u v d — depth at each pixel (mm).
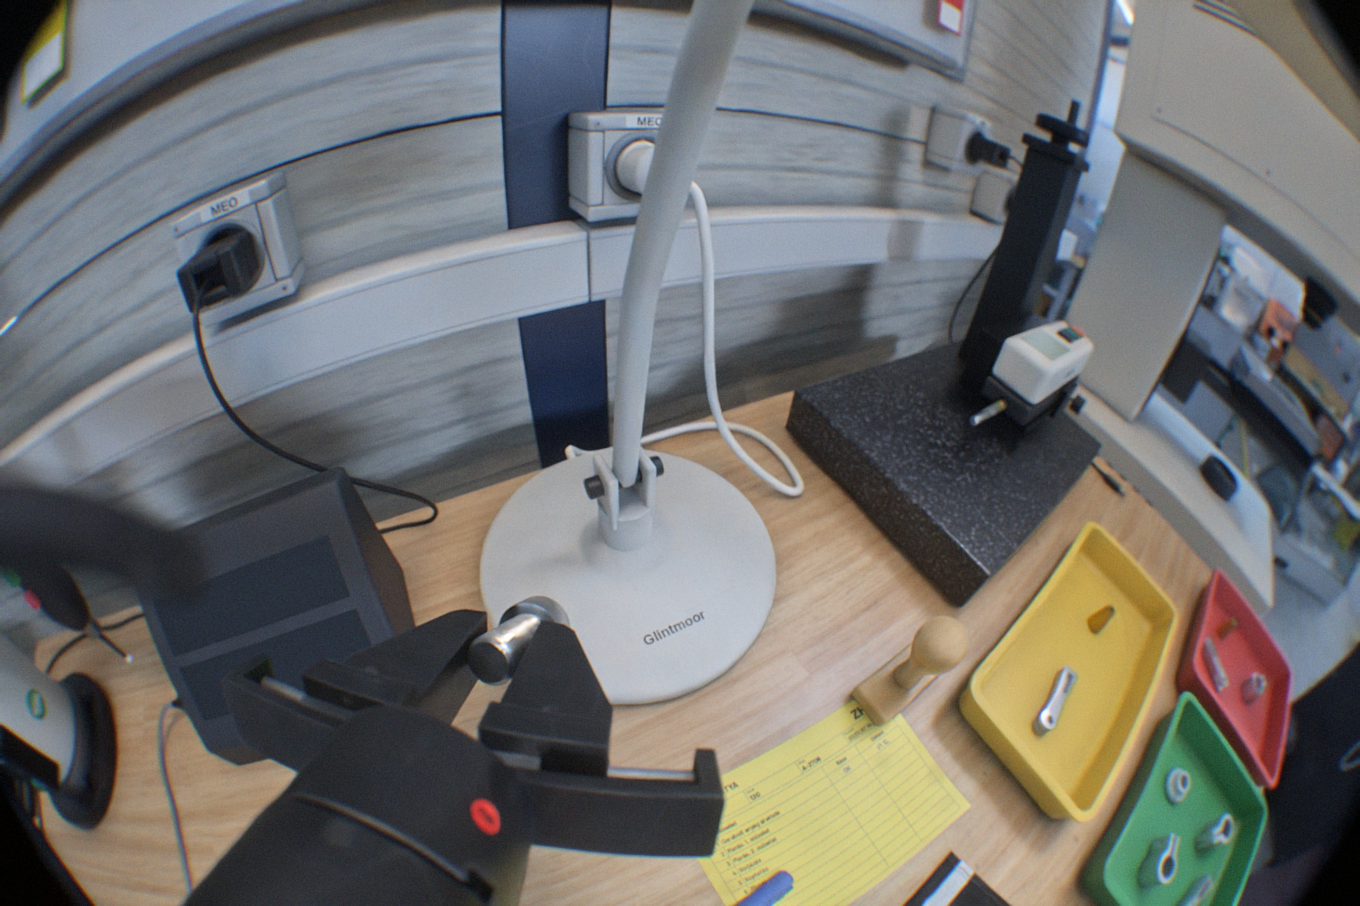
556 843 91
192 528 165
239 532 173
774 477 391
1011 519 303
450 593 285
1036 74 457
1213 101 198
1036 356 311
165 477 242
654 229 140
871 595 310
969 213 588
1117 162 4346
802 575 321
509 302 318
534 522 310
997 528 296
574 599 268
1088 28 426
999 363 341
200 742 153
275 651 173
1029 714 231
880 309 619
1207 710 182
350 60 180
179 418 206
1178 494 424
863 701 240
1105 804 169
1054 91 499
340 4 134
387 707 85
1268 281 2680
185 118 127
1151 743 187
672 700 250
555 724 107
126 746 114
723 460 402
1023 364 320
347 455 353
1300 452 246
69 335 126
